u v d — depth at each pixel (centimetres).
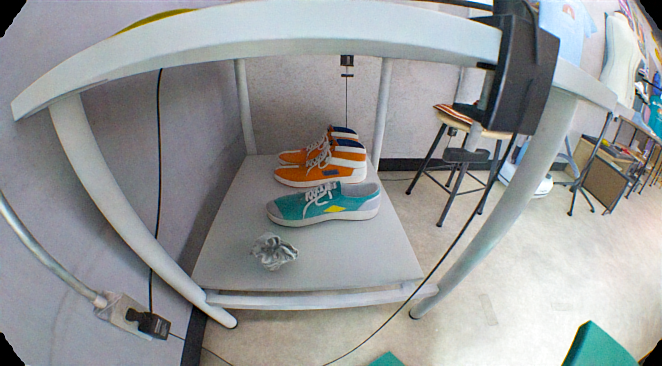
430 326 52.6
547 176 95.3
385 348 47.7
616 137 114.6
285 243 49.0
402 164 126.8
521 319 48.9
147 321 23.0
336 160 68.0
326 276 44.1
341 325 54.3
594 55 72.6
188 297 34.8
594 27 44.2
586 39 66.1
